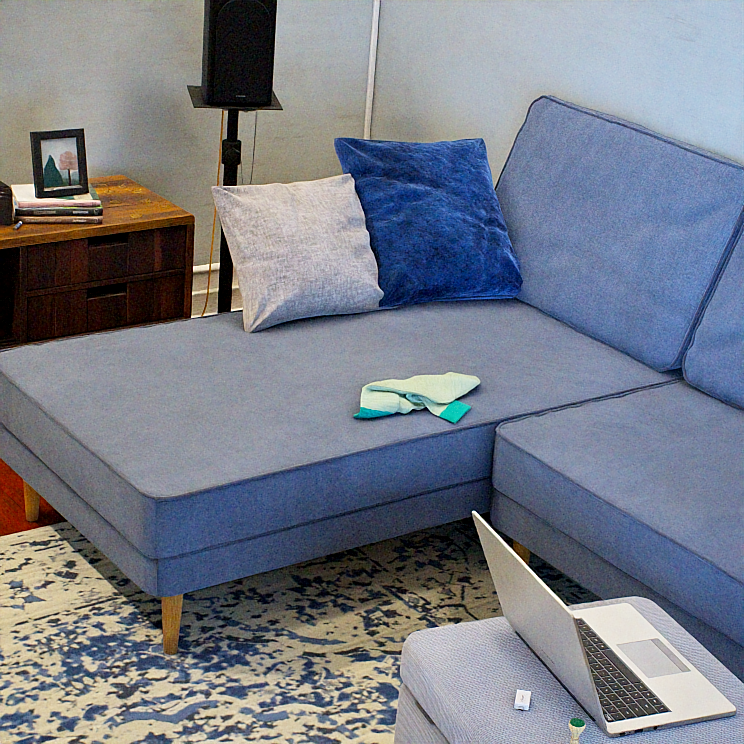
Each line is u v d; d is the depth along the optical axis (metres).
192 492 3.153
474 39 4.697
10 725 3.083
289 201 3.958
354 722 3.173
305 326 3.935
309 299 3.921
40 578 3.576
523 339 3.989
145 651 3.345
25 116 4.501
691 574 3.100
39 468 3.538
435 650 2.656
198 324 3.908
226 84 4.375
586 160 4.113
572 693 2.534
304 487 3.305
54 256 4.183
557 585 3.712
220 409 3.476
